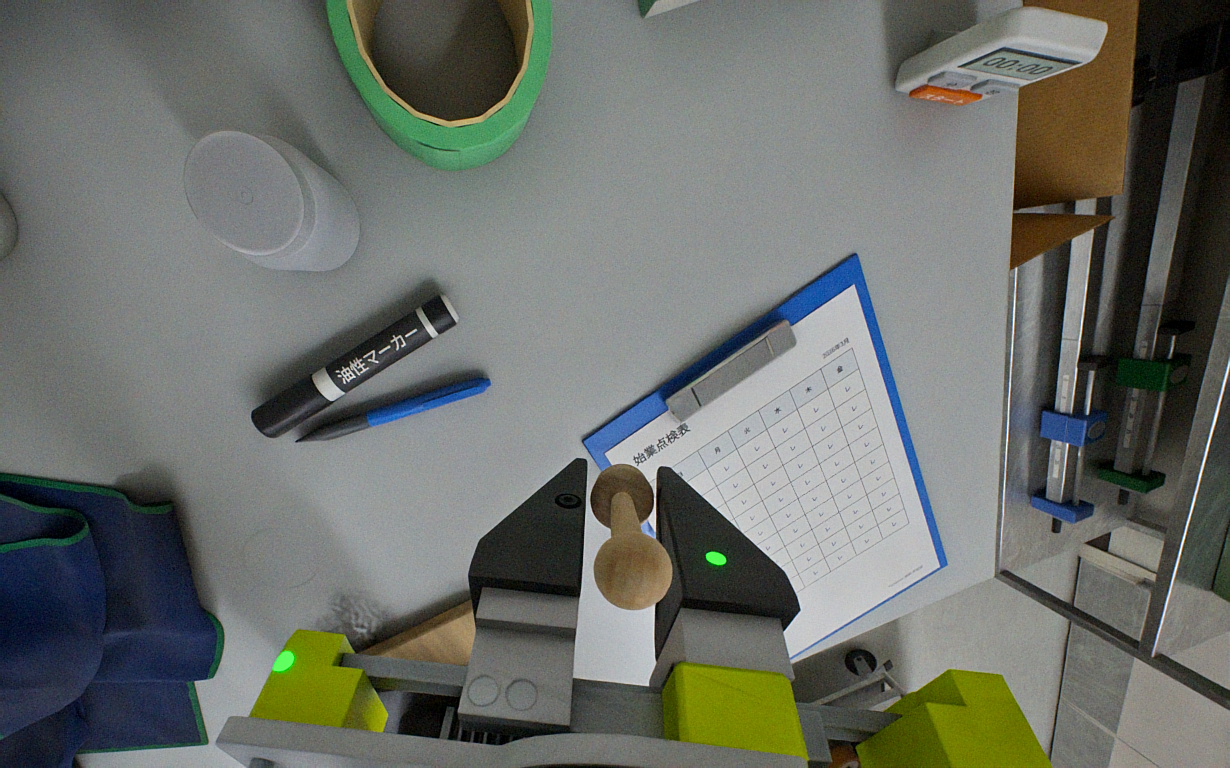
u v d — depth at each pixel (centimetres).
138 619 34.3
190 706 39.3
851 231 33.2
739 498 39.9
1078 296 112.0
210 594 35.9
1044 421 129.6
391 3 24.7
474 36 25.8
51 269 26.7
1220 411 90.2
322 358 30.8
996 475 44.1
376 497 35.0
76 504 31.7
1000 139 32.4
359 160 27.0
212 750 41.6
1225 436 93.0
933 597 49.1
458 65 26.1
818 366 36.3
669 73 27.8
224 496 33.2
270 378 30.7
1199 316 122.5
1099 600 176.1
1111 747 196.1
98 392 29.4
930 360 38.2
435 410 33.3
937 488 43.5
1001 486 139.9
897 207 33.0
